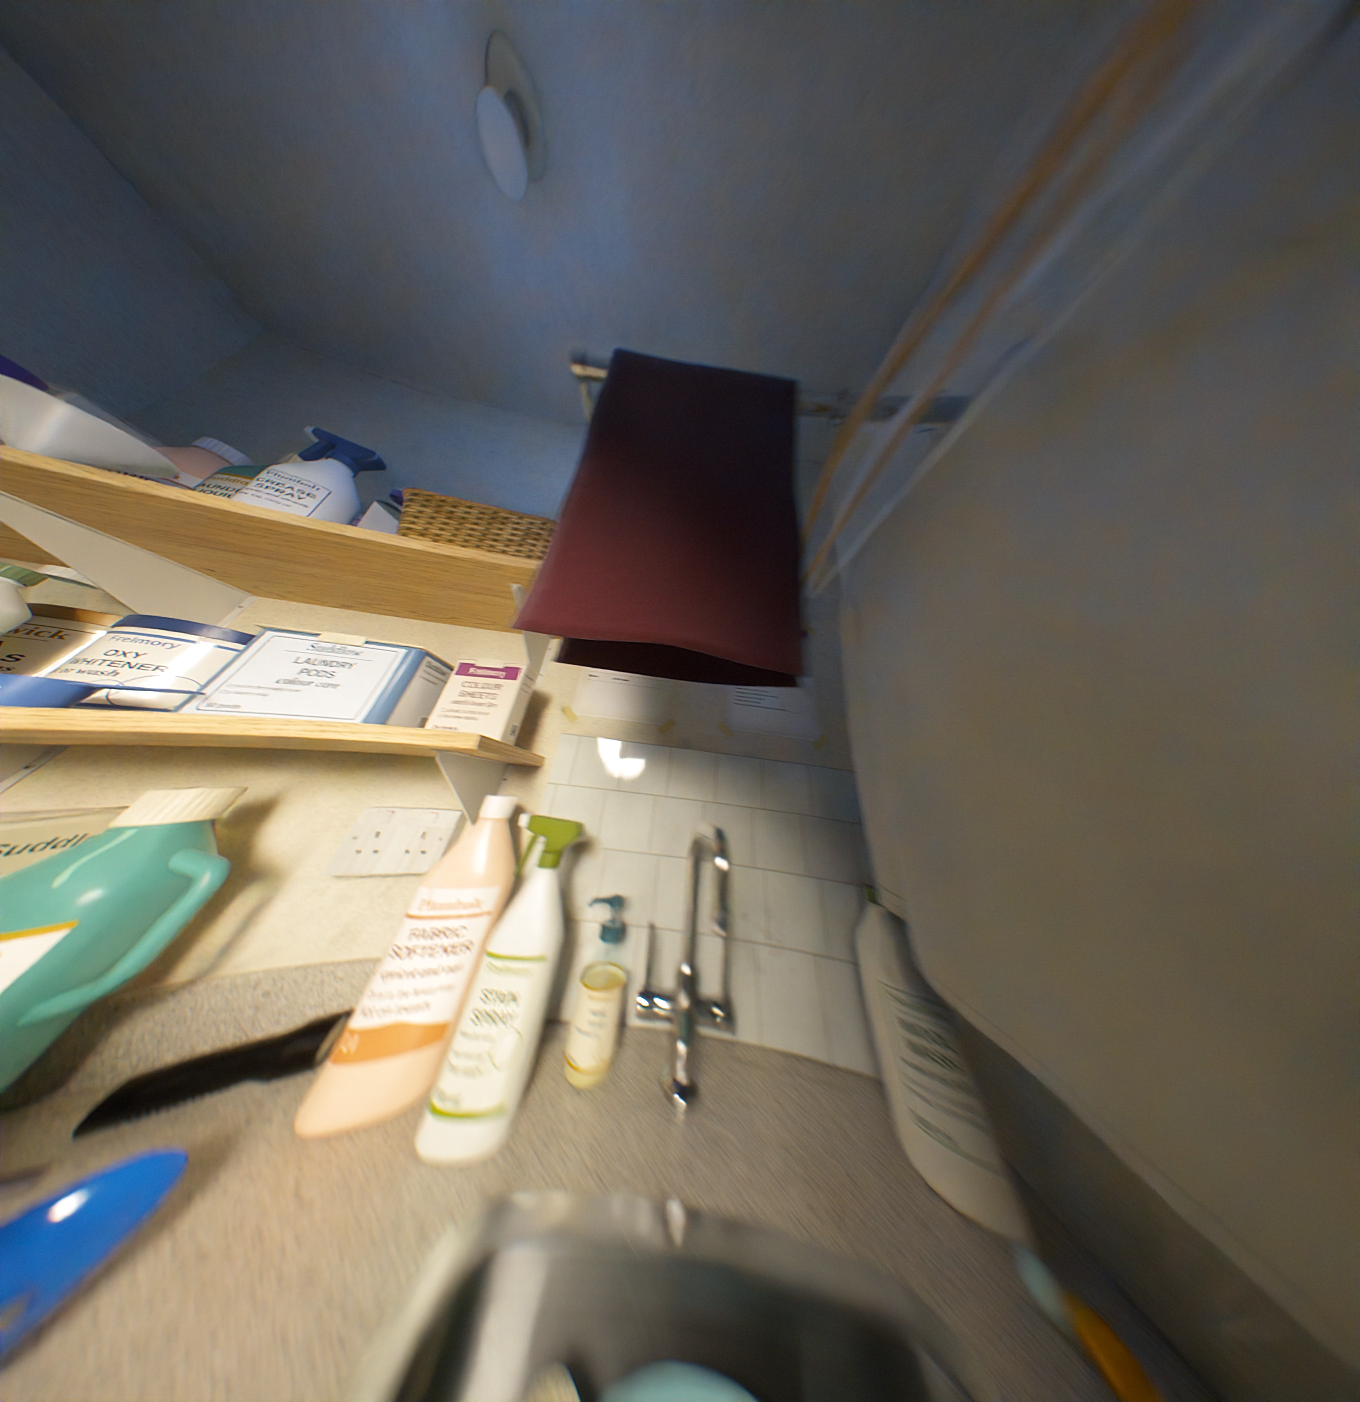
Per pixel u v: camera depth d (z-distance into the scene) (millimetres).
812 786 618
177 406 890
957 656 332
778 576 291
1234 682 207
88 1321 295
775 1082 430
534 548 552
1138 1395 310
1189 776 211
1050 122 614
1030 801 264
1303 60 267
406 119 730
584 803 573
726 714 672
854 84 646
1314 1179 186
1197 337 247
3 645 499
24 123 830
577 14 637
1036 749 262
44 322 807
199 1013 462
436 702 528
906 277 776
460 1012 399
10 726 365
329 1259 294
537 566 494
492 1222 299
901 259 759
